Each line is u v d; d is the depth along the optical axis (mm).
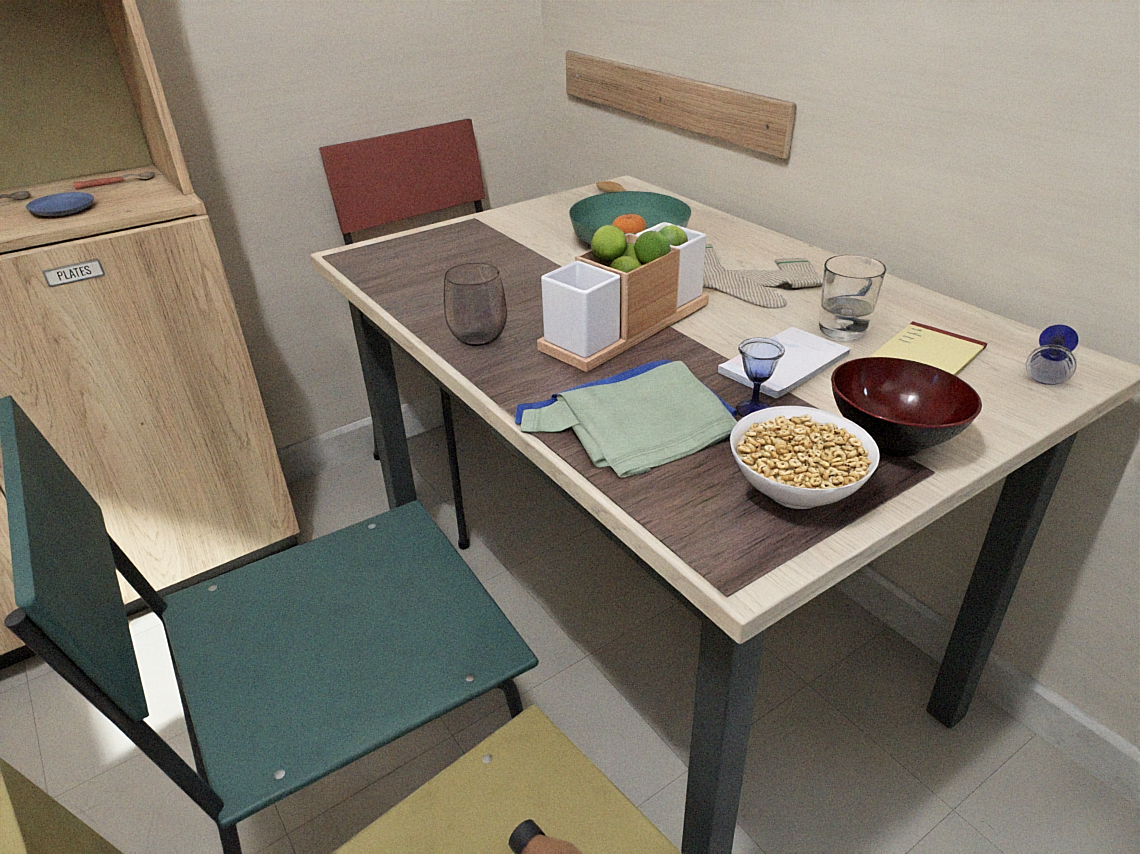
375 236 1974
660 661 1622
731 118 1557
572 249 1475
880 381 991
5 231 1316
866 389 988
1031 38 1106
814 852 1308
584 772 927
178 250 1415
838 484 808
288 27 1664
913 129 1283
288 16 1655
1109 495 1230
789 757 1444
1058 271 1178
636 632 1684
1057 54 1087
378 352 1557
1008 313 1259
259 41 1645
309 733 979
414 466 2177
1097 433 1212
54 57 1452
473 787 916
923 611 1597
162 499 1606
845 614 1714
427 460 2198
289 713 1003
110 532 1576
